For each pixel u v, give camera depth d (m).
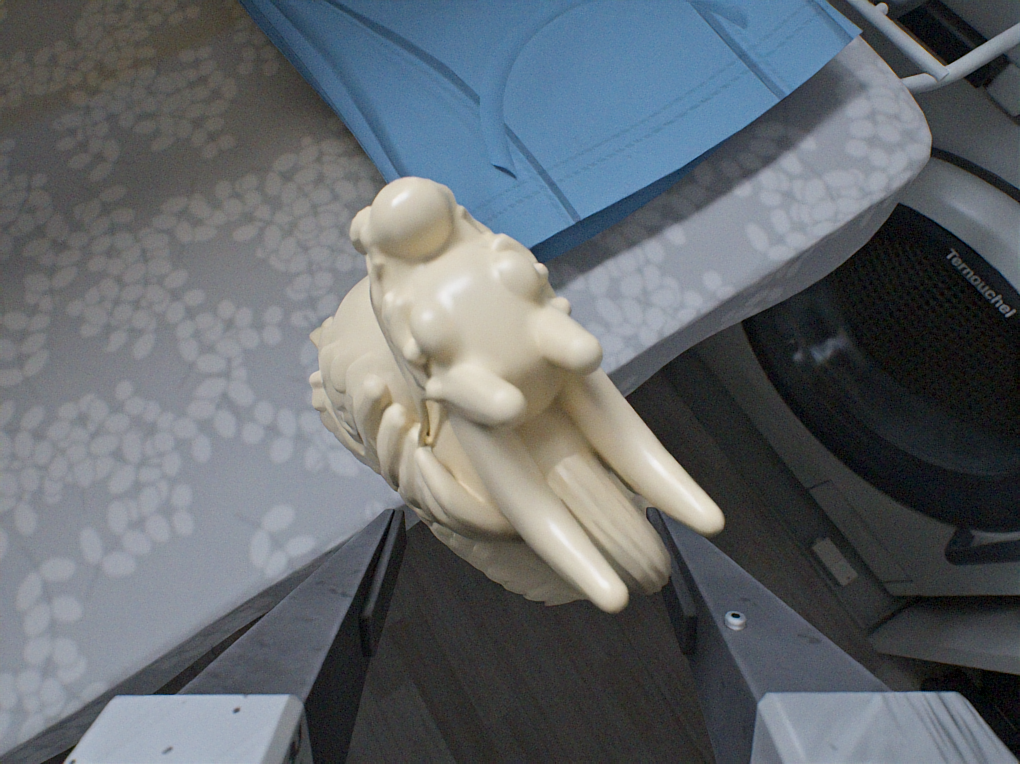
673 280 0.249
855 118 0.268
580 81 0.251
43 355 0.254
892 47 0.510
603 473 0.081
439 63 0.255
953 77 0.287
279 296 0.257
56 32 0.310
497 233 0.234
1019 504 0.597
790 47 0.252
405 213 0.072
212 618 0.219
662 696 1.004
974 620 0.832
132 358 0.251
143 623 0.218
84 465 0.238
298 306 0.255
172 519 0.229
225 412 0.242
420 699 1.021
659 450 0.075
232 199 0.273
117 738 0.068
